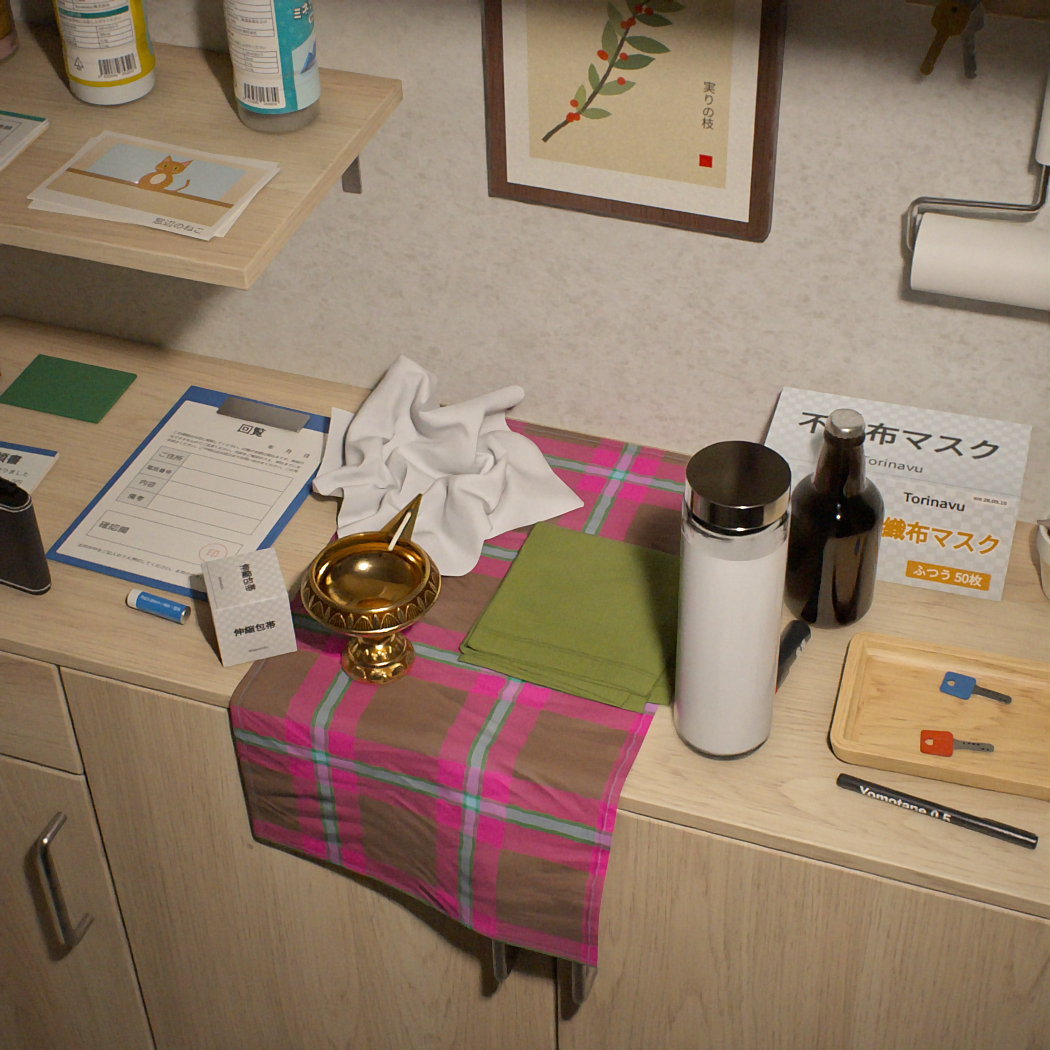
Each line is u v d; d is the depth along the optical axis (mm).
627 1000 1485
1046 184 1303
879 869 1290
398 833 1422
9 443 1634
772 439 1463
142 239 1313
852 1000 1389
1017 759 1338
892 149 1373
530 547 1503
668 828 1338
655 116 1401
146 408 1677
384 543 1420
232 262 1289
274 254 1321
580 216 1501
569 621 1451
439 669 1428
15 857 1662
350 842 1456
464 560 1508
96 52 1420
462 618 1468
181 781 1504
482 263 1563
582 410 1625
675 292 1516
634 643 1431
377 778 1398
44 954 1752
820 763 1351
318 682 1419
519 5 1382
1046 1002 1318
